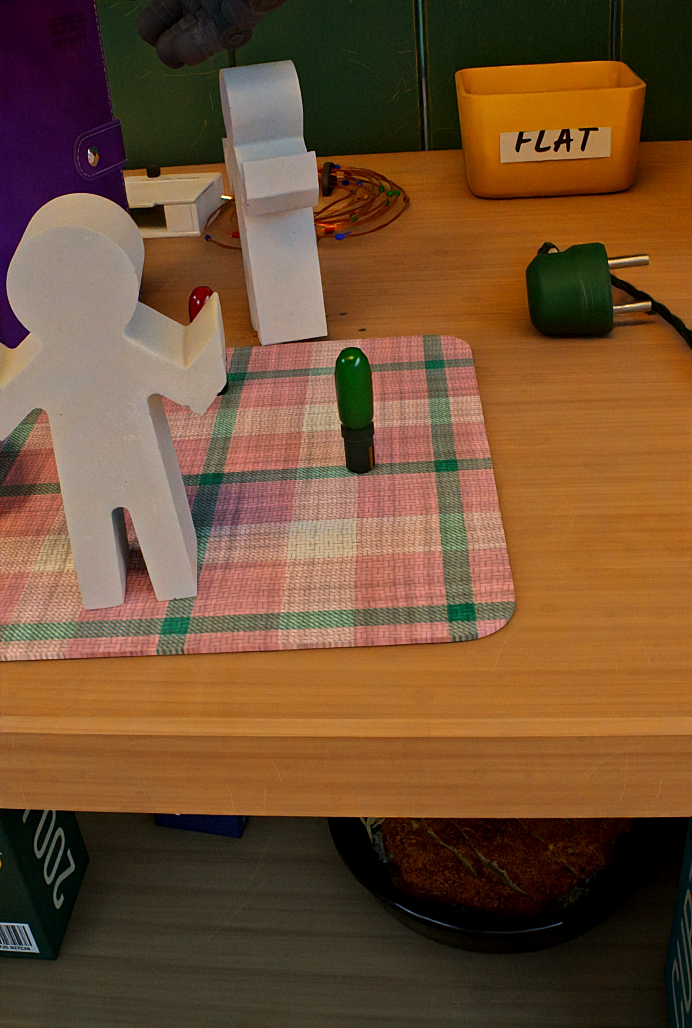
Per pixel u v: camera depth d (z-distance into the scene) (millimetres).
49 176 437
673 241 530
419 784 272
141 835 769
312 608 301
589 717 260
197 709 273
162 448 289
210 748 272
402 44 675
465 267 520
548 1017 624
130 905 717
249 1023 636
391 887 665
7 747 279
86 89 450
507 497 345
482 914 665
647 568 308
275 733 268
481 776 269
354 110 700
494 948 657
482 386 412
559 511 336
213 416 403
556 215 576
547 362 425
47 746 277
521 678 273
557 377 413
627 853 718
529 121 575
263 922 698
